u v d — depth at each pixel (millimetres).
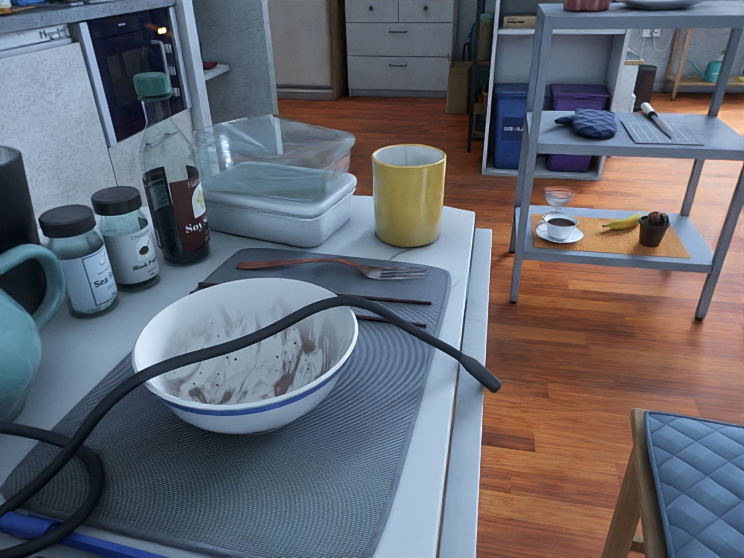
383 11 4335
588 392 1534
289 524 330
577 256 1790
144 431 397
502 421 1445
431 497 348
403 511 339
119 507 343
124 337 500
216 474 363
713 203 2627
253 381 430
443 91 4570
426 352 468
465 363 454
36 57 1639
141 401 424
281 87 4666
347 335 400
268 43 3137
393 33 4397
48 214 494
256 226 650
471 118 3259
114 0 1991
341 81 4684
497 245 2302
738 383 1556
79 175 1846
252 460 372
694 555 609
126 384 337
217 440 388
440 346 447
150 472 366
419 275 580
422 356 464
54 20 1668
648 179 2912
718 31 4344
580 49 2907
